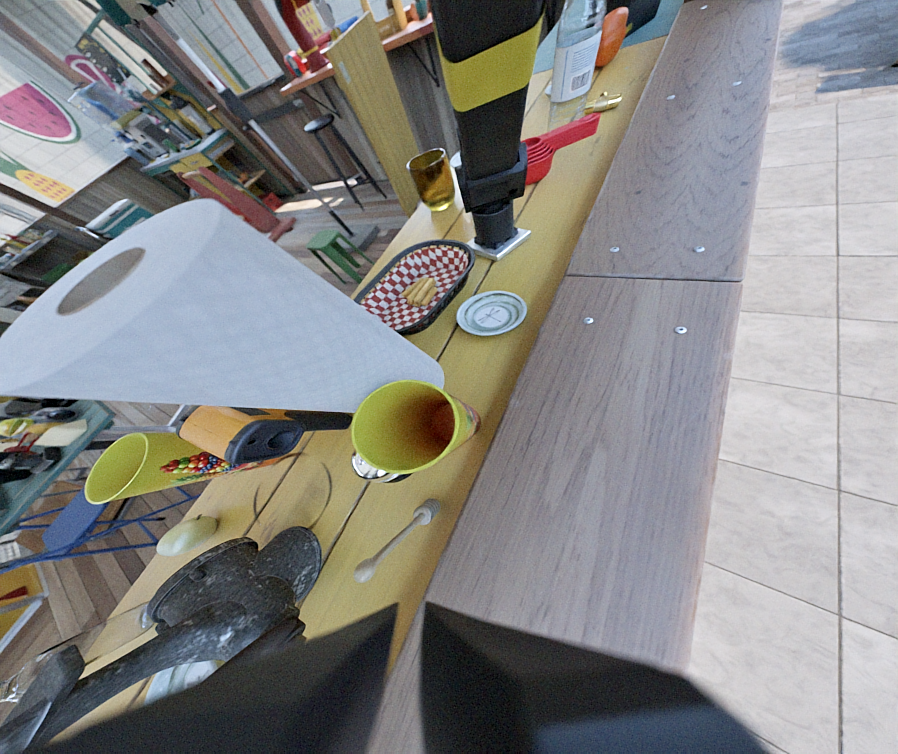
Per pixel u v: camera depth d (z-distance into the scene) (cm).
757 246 114.6
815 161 125.4
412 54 162.0
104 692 12.4
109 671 12.6
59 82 415.3
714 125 26.6
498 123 15.4
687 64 33.3
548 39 66.2
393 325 33.7
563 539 14.7
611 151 37.1
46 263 277.3
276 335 8.7
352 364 12.8
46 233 262.3
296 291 9.2
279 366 9.5
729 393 92.5
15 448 86.2
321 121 186.2
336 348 11.4
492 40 10.6
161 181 322.8
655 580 12.9
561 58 32.2
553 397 18.7
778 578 69.8
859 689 58.9
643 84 42.8
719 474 83.2
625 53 49.8
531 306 28.7
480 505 16.9
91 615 131.1
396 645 18.5
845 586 66.0
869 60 144.7
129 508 158.7
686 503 13.9
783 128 140.8
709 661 67.0
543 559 14.6
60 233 258.4
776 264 108.4
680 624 12.0
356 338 12.6
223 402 10.0
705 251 20.3
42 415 84.2
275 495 27.5
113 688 12.7
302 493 26.6
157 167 292.2
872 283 94.9
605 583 13.4
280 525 25.7
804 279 102.4
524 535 15.4
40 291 280.2
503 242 32.5
